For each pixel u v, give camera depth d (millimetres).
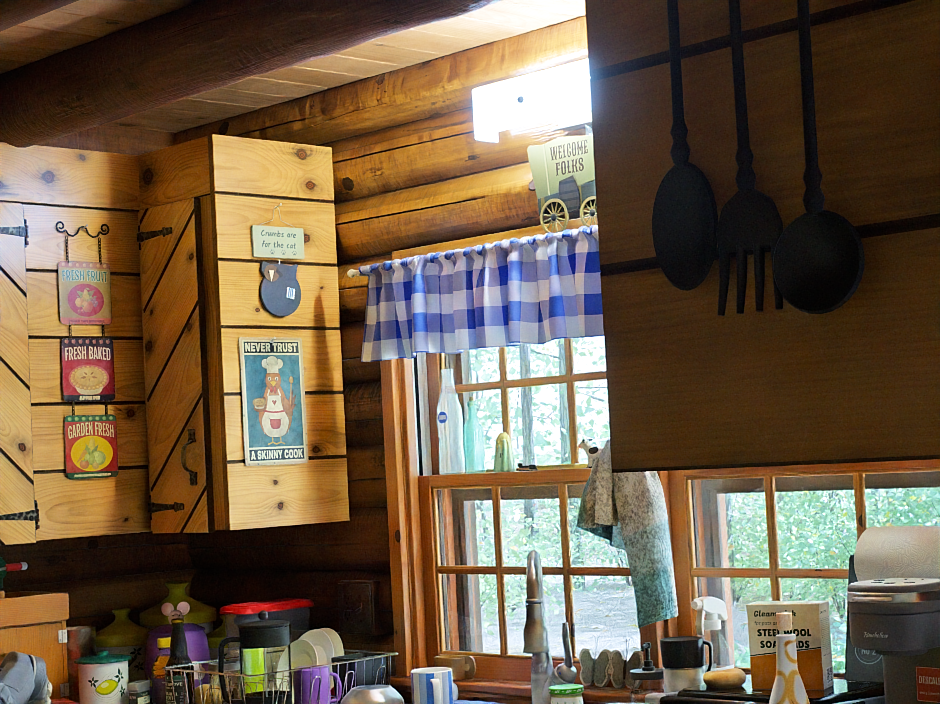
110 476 4241
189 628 4342
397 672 4191
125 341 4311
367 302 4224
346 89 4384
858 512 3359
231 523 4090
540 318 3824
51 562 4530
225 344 4120
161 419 4251
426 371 4267
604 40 1404
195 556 4808
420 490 4216
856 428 1237
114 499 4253
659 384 1363
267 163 4250
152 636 4339
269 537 4574
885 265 1221
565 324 3732
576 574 3871
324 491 4290
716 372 1324
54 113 3914
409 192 4242
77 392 4197
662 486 3660
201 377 4140
